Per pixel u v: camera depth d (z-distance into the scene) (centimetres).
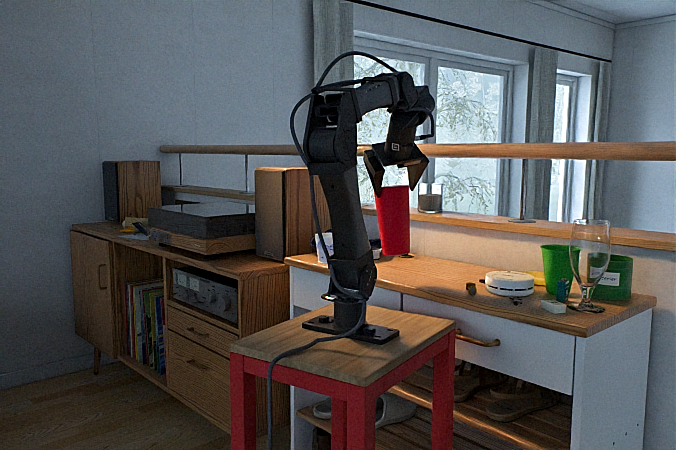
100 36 280.9
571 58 596.5
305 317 124.2
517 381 138.7
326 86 109.2
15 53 257.6
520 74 549.2
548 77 546.5
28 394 261.7
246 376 107.3
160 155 307.2
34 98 264.4
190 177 320.2
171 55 305.9
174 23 305.3
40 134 267.5
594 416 113.6
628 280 124.9
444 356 120.9
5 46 254.8
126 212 275.2
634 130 648.8
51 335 279.6
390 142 126.8
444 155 170.3
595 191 648.8
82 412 243.7
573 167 652.2
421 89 127.1
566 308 118.1
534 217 564.4
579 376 108.9
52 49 267.4
